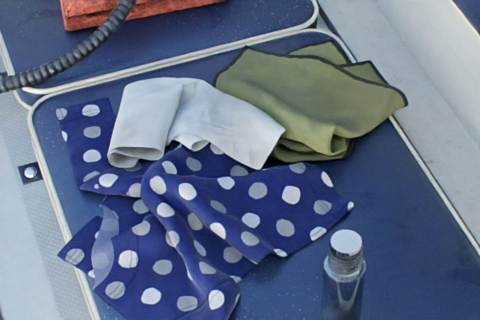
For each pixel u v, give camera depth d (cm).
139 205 107.8
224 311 97.3
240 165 109.7
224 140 109.1
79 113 116.6
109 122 115.6
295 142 111.5
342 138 111.9
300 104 115.5
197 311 98.6
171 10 126.6
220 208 104.5
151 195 104.8
